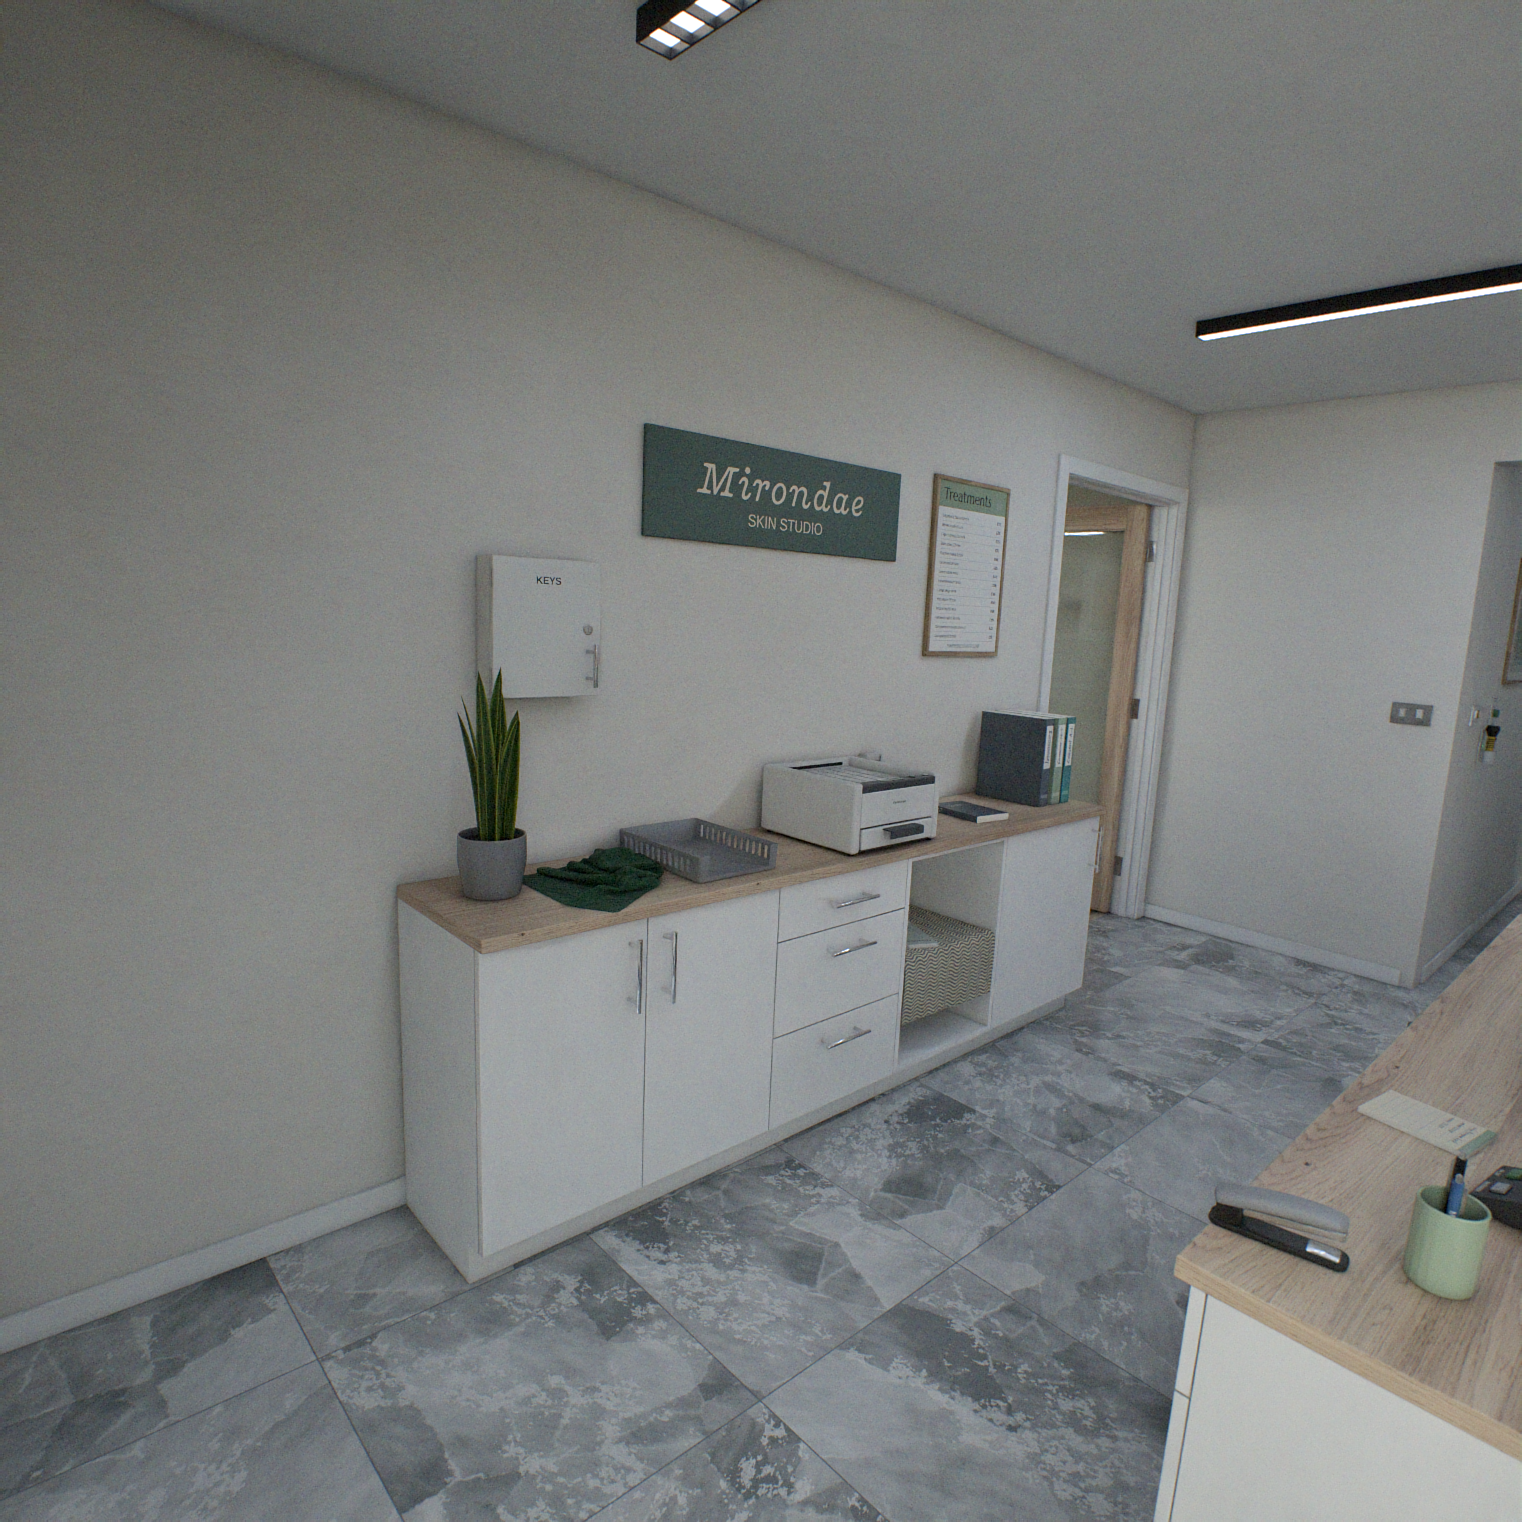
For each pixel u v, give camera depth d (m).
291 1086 2.009
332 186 1.800
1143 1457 1.609
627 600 2.402
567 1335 1.840
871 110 1.844
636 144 2.026
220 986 1.884
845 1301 1.969
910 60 1.666
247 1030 1.931
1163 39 1.560
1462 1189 0.967
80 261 1.557
